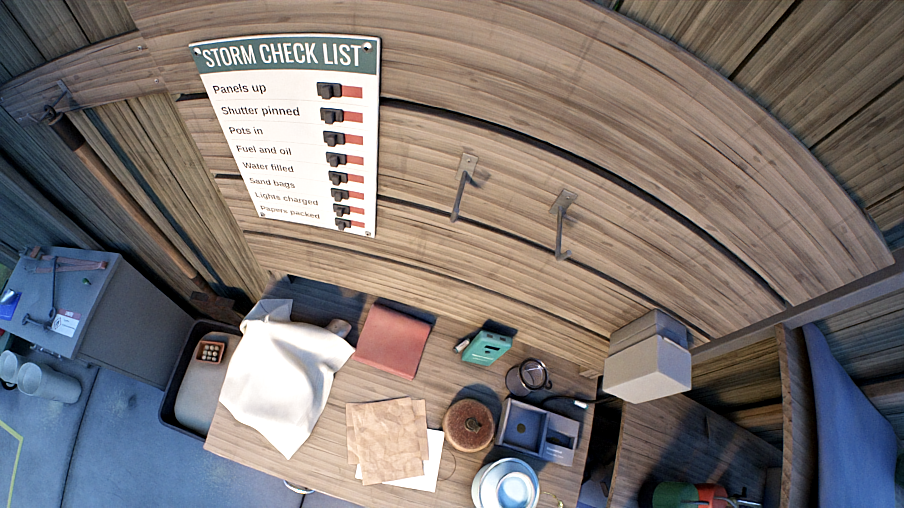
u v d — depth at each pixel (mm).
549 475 679
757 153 116
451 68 186
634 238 282
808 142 106
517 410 692
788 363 243
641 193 233
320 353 707
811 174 94
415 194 358
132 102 336
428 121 249
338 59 194
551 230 334
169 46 179
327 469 679
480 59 170
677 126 144
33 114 303
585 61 137
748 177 138
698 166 163
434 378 715
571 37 124
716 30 89
